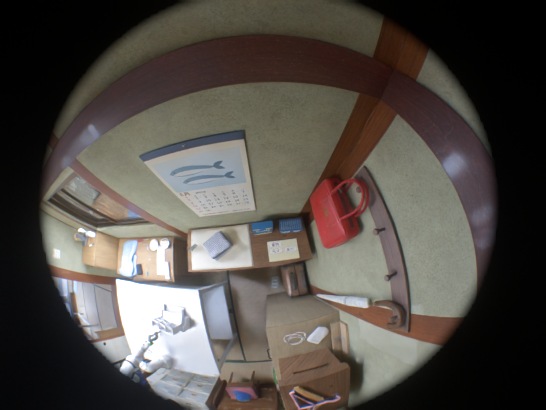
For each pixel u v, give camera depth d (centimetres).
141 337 51.2
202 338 63.2
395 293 26.2
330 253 76.6
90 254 65.0
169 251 107.0
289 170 55.2
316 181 65.8
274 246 97.3
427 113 12.7
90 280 64.2
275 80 21.4
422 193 21.1
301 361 42.1
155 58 10.3
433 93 8.7
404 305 21.3
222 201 68.5
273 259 93.3
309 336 54.3
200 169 45.1
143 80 13.2
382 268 35.5
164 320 58.7
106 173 31.7
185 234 115.8
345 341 46.7
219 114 28.9
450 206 13.4
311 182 66.1
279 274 165.7
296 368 36.5
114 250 96.7
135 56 8.0
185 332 63.7
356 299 42.5
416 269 21.7
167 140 31.4
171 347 53.9
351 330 46.6
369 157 38.3
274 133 37.5
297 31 11.9
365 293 42.7
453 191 12.4
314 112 31.7
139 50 7.3
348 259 57.6
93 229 74.5
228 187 58.3
